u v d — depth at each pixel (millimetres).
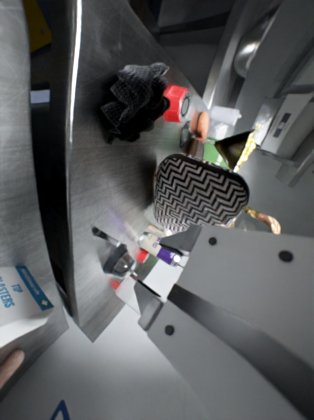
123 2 92
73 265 212
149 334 82
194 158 246
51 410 275
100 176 174
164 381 335
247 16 422
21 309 109
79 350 368
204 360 55
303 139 666
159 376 342
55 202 173
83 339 397
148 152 245
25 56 83
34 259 177
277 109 642
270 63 721
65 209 161
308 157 582
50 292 236
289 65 686
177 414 298
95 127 136
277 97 681
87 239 211
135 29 111
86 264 242
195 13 842
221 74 468
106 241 265
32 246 166
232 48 448
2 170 108
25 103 99
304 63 599
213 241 95
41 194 673
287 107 606
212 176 215
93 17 83
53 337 329
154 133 232
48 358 336
